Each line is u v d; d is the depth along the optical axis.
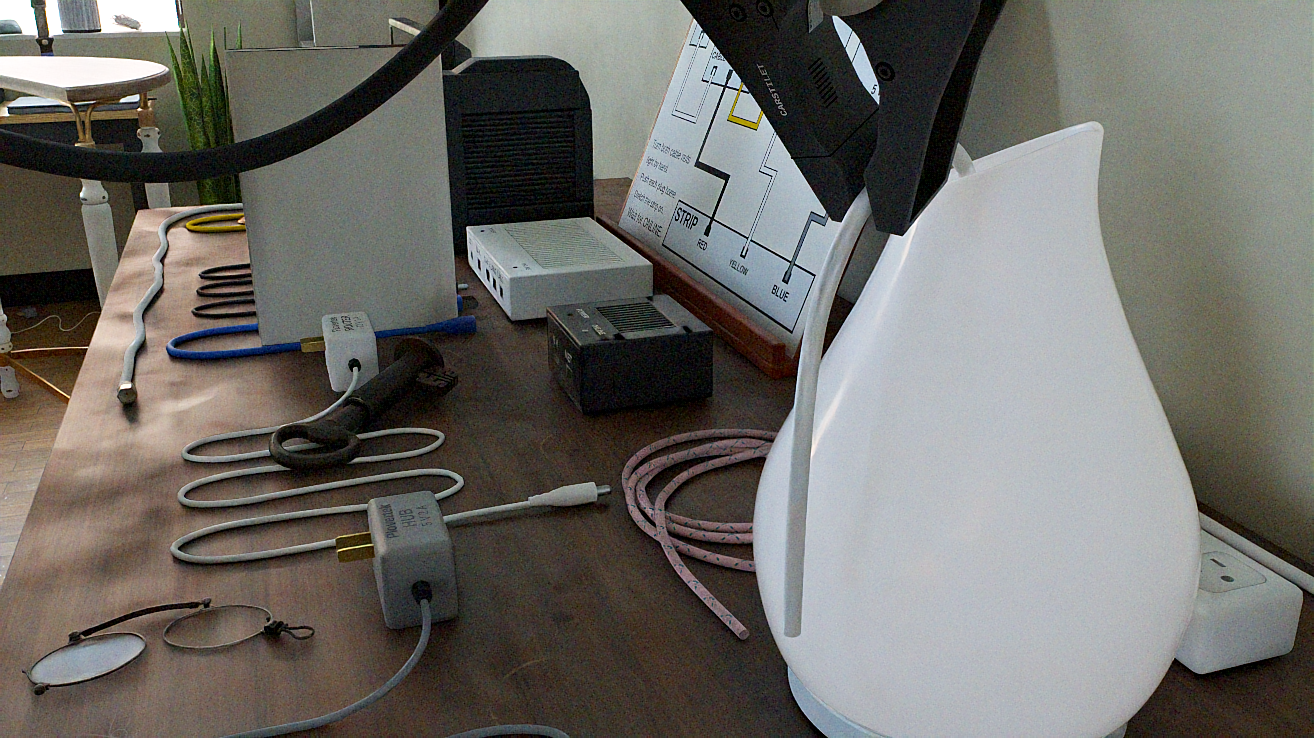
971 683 0.376
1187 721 0.448
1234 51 0.597
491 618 0.519
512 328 0.918
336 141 0.848
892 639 0.381
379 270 0.889
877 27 0.277
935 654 0.376
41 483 0.653
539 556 0.572
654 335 0.740
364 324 0.797
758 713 0.454
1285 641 0.480
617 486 0.647
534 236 1.044
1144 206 0.671
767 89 0.317
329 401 0.770
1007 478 0.368
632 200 1.171
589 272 0.934
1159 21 0.643
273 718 0.452
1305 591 0.538
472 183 1.128
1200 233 0.633
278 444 0.669
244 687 0.471
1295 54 0.563
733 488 0.644
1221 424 0.634
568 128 1.136
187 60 3.272
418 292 0.906
